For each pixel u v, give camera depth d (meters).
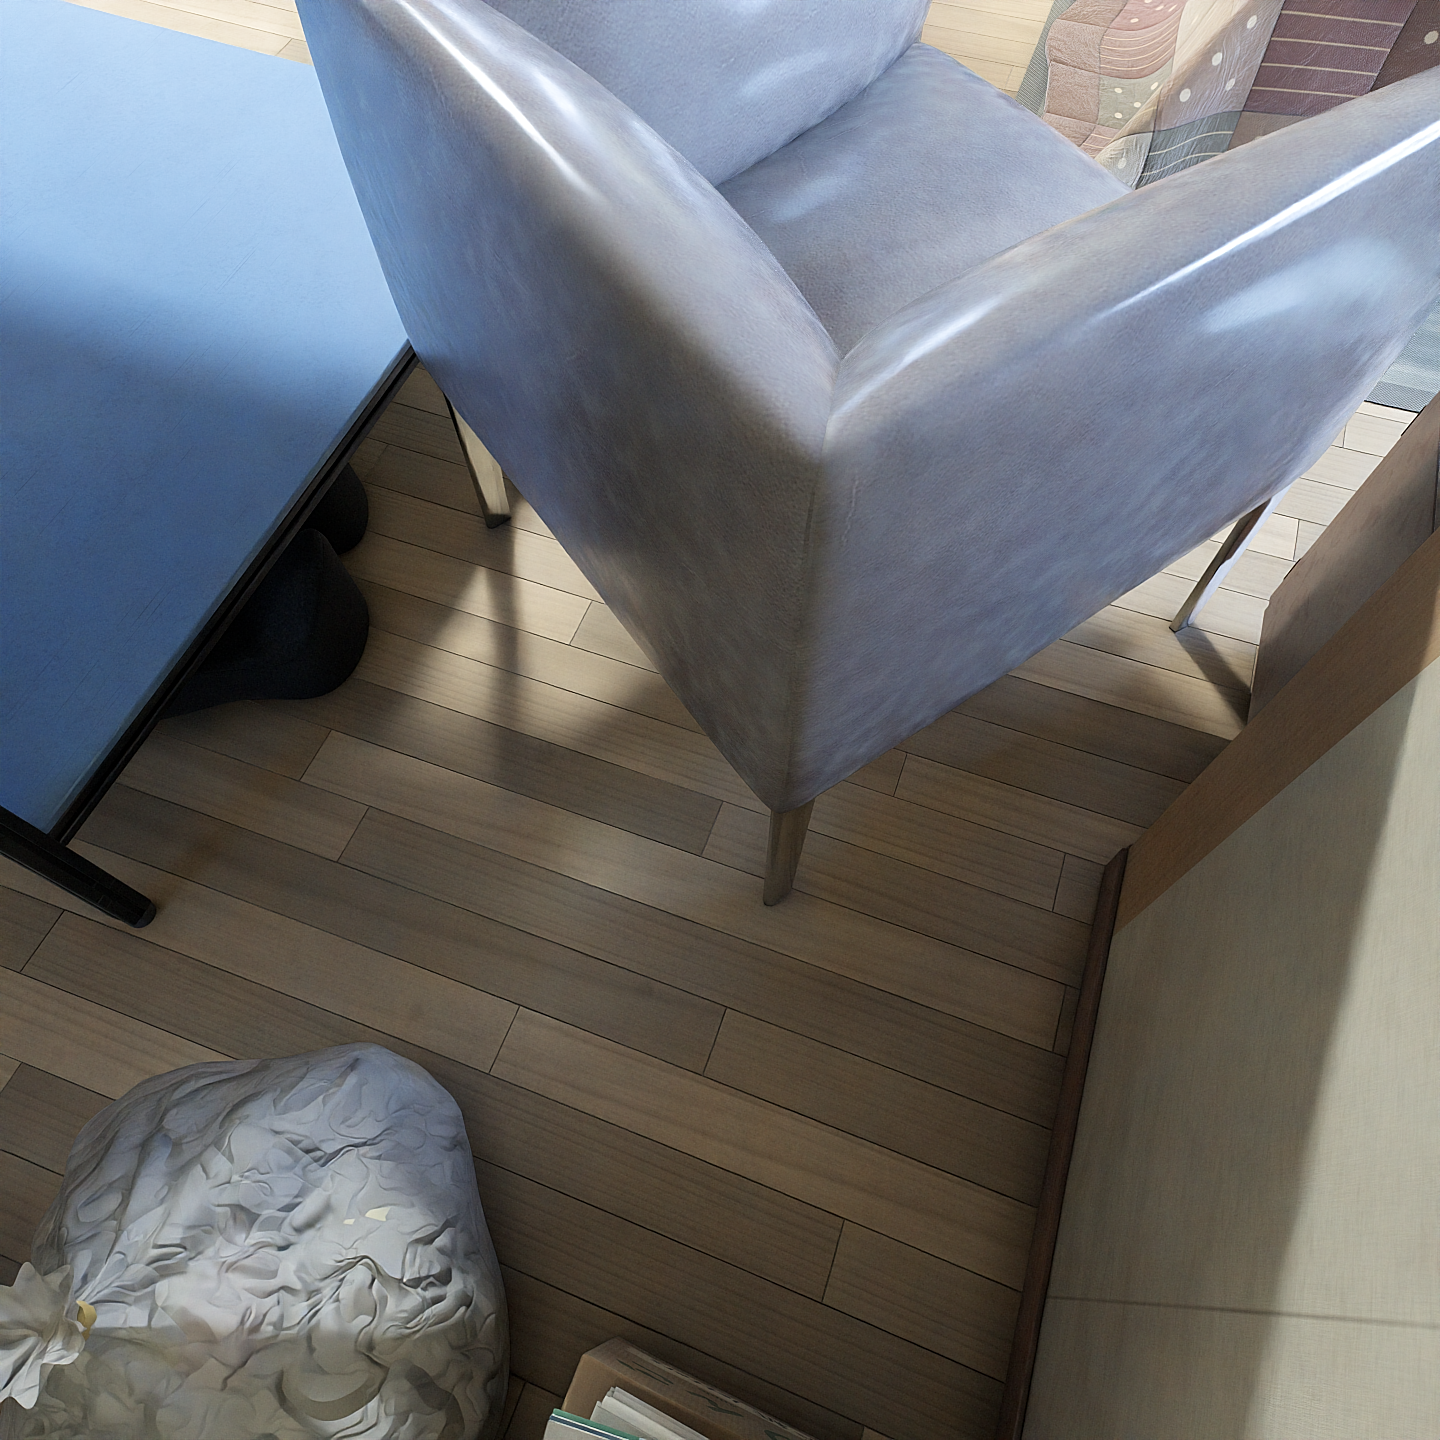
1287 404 0.826
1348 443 1.475
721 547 0.638
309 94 1.503
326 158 1.435
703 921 1.150
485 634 1.335
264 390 1.229
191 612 1.079
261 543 1.128
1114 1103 0.901
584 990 1.115
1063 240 0.627
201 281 1.318
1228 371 0.701
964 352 0.557
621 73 0.878
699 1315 0.972
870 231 0.939
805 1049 1.084
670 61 0.892
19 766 0.996
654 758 1.248
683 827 1.204
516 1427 0.933
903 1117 1.052
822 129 1.063
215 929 1.152
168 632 1.067
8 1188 1.031
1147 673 1.299
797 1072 1.073
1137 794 1.220
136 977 1.127
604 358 0.646
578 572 1.381
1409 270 0.766
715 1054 1.082
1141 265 0.586
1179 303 0.598
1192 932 0.841
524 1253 0.997
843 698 0.735
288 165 1.427
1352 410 0.979
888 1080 1.069
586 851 1.191
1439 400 0.975
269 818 1.214
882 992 1.112
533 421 0.842
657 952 1.134
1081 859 1.182
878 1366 0.952
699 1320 0.970
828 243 0.935
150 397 1.224
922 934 1.143
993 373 0.553
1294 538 1.397
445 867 1.183
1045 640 0.931
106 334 1.273
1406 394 1.513
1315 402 0.870
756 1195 1.019
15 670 1.047
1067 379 0.582
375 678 1.304
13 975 1.130
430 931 1.148
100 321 1.284
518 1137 1.046
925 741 1.256
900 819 1.207
